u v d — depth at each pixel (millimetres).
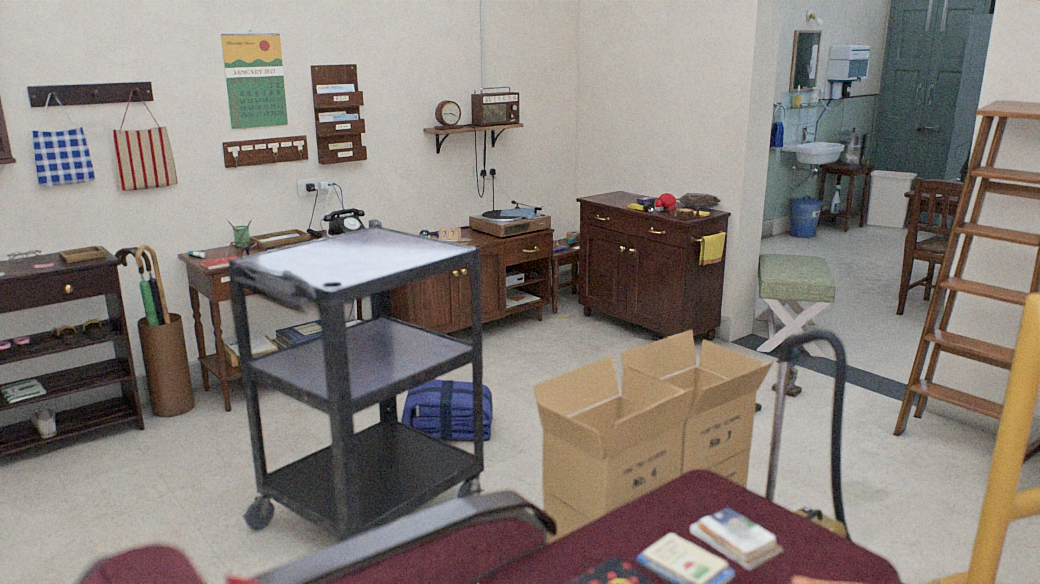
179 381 3886
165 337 3788
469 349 2966
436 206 4915
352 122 4354
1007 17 3330
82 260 3480
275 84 4088
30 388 3533
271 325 4406
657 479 2759
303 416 3910
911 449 3579
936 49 7407
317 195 4393
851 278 6080
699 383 3259
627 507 2414
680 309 4564
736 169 4543
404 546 1913
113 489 3284
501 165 5160
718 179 4655
